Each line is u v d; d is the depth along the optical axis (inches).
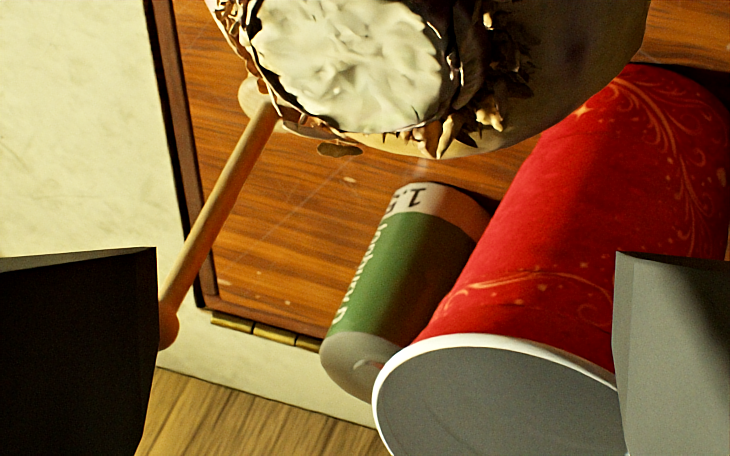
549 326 18.16
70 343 6.59
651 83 20.65
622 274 7.65
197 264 20.60
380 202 24.24
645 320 7.15
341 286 25.77
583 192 19.53
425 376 19.99
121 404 7.23
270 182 24.72
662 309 6.92
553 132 20.67
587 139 20.12
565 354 17.81
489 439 20.51
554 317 18.27
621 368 7.65
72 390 6.64
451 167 23.30
